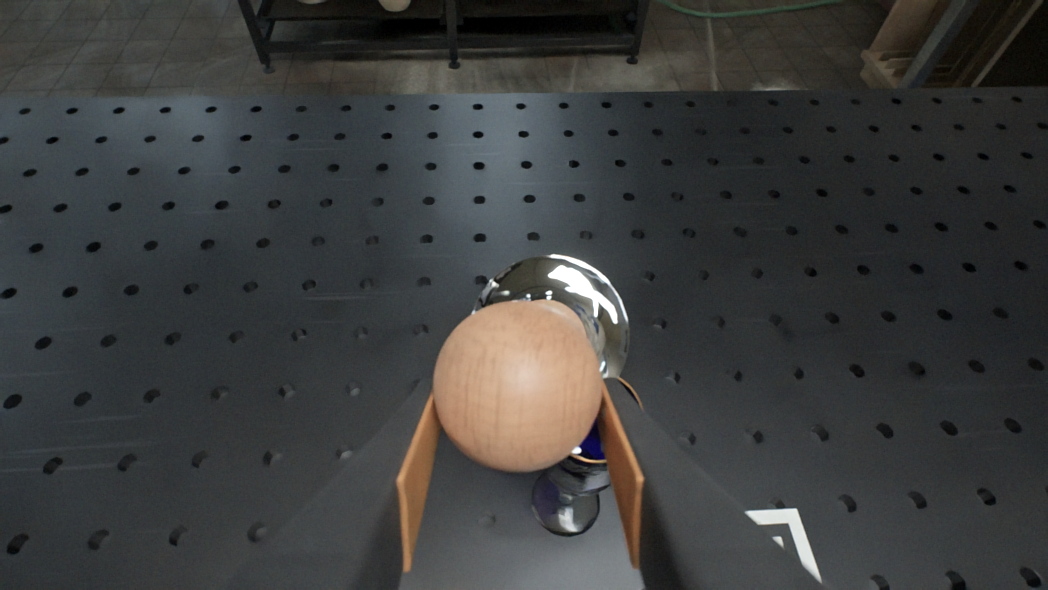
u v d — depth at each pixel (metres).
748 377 0.445
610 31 2.182
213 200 0.547
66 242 0.511
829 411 0.429
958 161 0.608
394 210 0.545
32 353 0.443
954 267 0.518
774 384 0.442
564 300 0.193
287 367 0.441
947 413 0.430
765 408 0.429
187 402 0.421
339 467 0.395
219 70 1.965
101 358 0.442
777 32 2.205
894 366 0.454
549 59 2.056
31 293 0.477
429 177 0.574
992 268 0.518
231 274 0.494
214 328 0.460
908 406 0.433
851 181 0.585
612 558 0.364
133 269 0.495
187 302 0.475
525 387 0.115
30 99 0.635
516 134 0.618
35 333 0.454
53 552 0.358
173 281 0.488
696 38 2.165
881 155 0.611
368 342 0.456
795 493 0.391
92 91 1.876
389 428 0.117
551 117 0.638
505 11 1.934
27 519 0.370
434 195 0.559
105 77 1.924
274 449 0.404
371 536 0.083
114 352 0.445
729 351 0.459
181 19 2.159
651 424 0.117
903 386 0.443
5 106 0.626
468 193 0.561
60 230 0.520
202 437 0.405
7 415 0.412
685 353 0.457
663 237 0.532
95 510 0.374
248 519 0.373
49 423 0.409
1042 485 0.399
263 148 0.595
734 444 0.411
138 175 0.566
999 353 0.464
